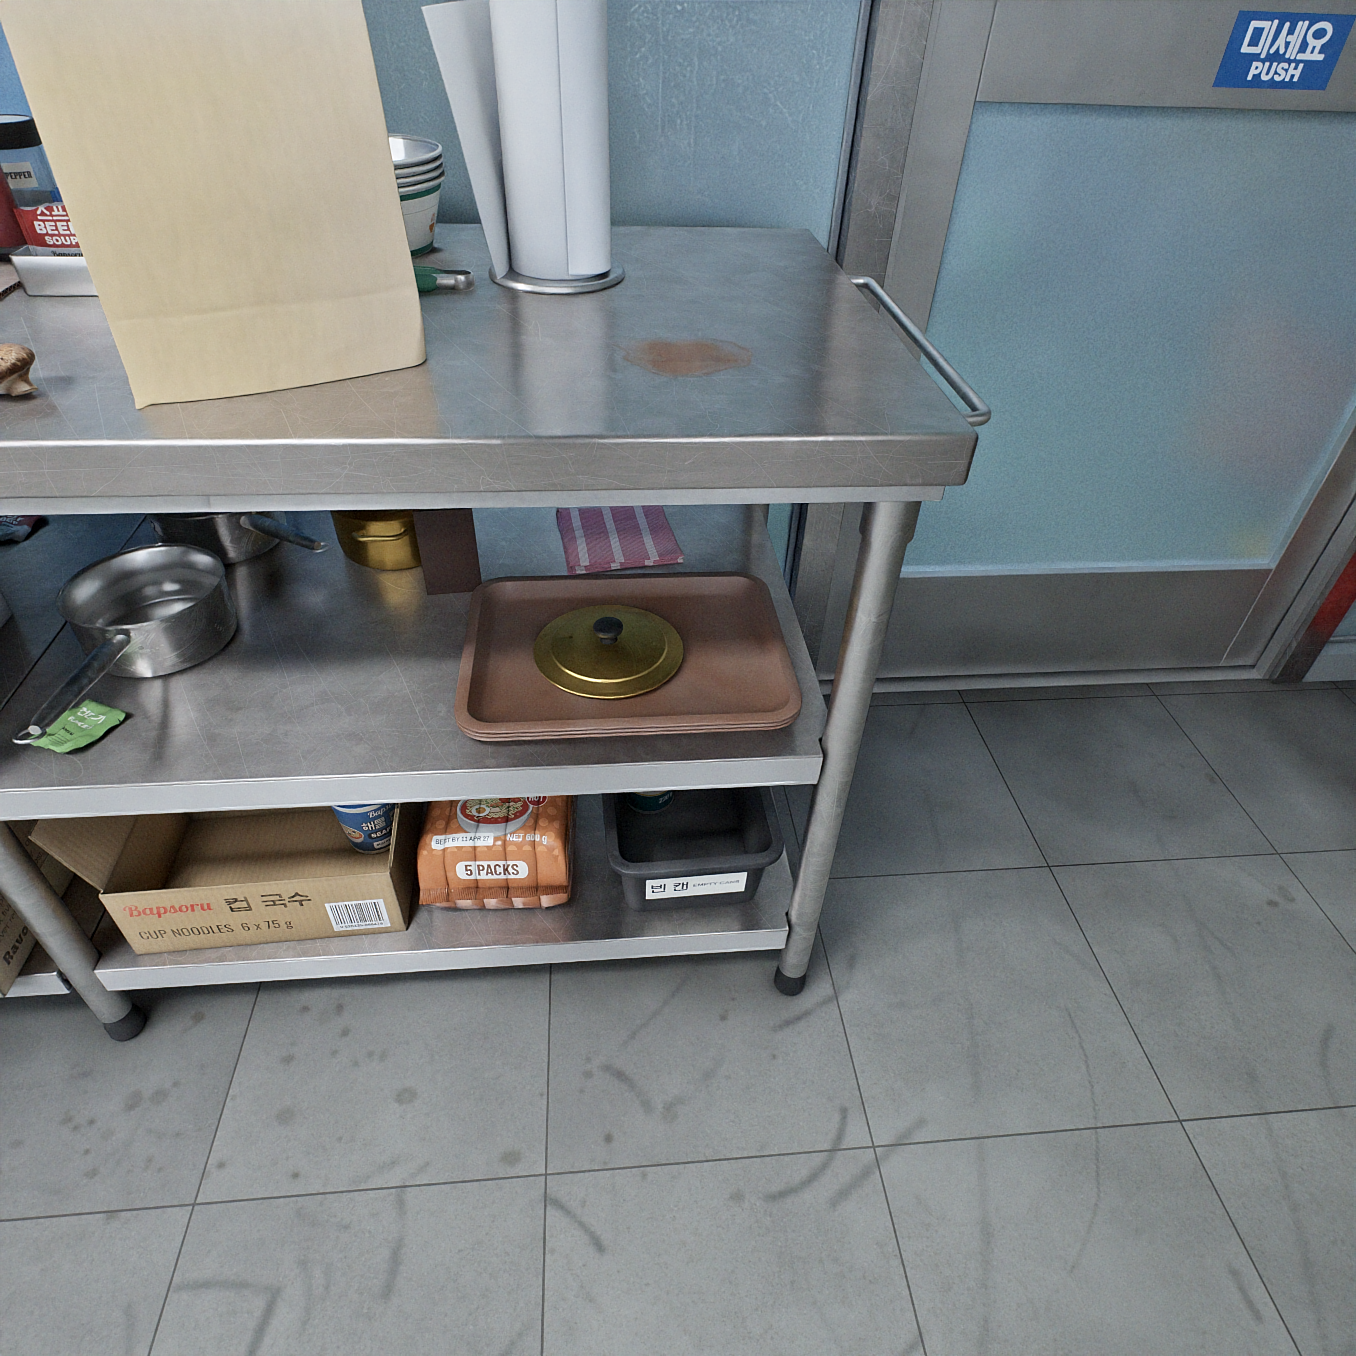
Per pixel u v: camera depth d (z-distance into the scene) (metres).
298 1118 1.069
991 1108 1.106
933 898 1.351
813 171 3.494
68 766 0.865
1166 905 1.356
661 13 3.721
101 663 0.864
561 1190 1.017
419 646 1.030
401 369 0.720
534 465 0.644
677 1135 1.069
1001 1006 1.215
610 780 0.907
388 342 0.701
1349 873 1.416
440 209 4.123
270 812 1.226
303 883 1.010
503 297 0.875
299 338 0.666
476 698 0.929
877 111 1.069
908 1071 1.140
